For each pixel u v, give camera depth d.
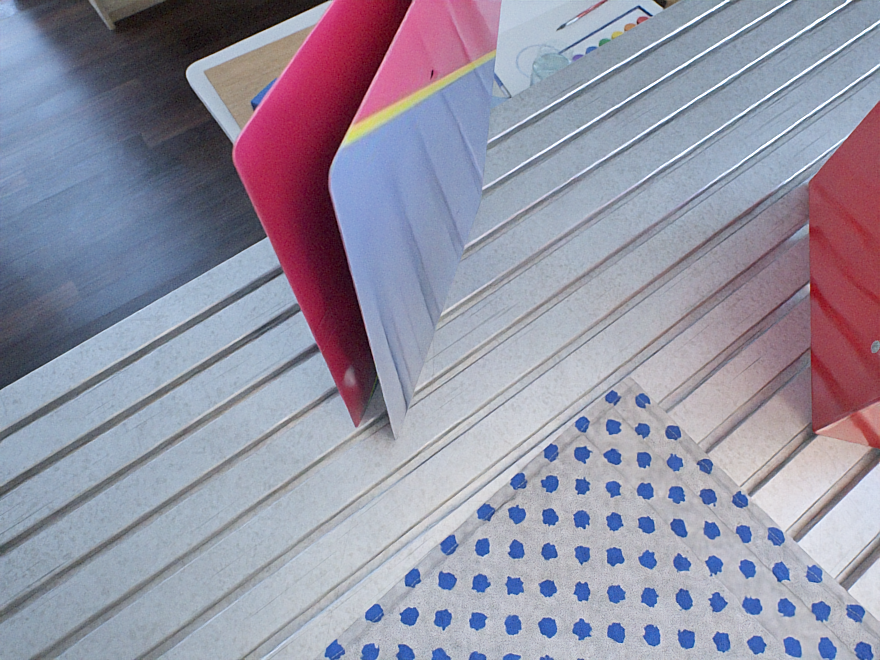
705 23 0.670
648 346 0.512
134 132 1.713
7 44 1.861
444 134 0.324
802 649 0.404
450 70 0.296
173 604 0.415
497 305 0.517
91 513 0.441
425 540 0.435
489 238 0.561
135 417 0.472
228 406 0.489
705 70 0.639
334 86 0.234
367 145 0.207
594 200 0.565
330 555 0.430
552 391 0.484
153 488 0.449
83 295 1.487
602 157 0.587
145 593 0.429
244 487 0.450
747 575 0.424
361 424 0.471
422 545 0.433
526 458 0.461
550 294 0.522
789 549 0.432
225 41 1.873
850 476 0.468
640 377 0.490
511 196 0.567
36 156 1.673
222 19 1.916
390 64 0.207
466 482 0.453
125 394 0.480
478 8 0.319
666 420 0.472
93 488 0.452
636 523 0.439
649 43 0.656
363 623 0.409
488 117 0.463
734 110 0.615
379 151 0.222
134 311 1.469
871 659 0.402
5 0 1.947
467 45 0.318
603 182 0.574
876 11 0.680
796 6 0.683
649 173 0.579
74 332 1.444
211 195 1.620
